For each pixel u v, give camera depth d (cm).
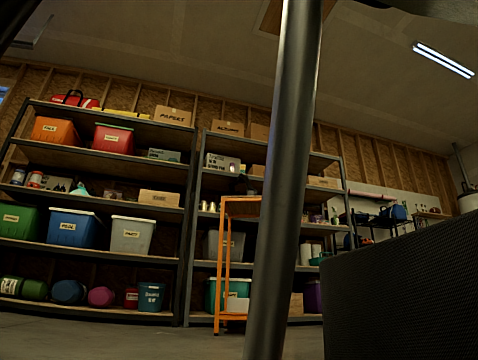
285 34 12.3
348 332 10.2
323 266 13.2
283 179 12.0
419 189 455.3
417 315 7.1
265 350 12.2
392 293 8.3
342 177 314.3
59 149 222.0
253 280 12.8
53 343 98.4
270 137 12.7
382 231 374.6
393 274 8.4
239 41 296.1
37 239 211.0
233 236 244.6
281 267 12.1
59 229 200.4
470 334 5.4
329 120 427.8
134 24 273.6
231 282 226.8
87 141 292.4
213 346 128.1
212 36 290.1
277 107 12.4
